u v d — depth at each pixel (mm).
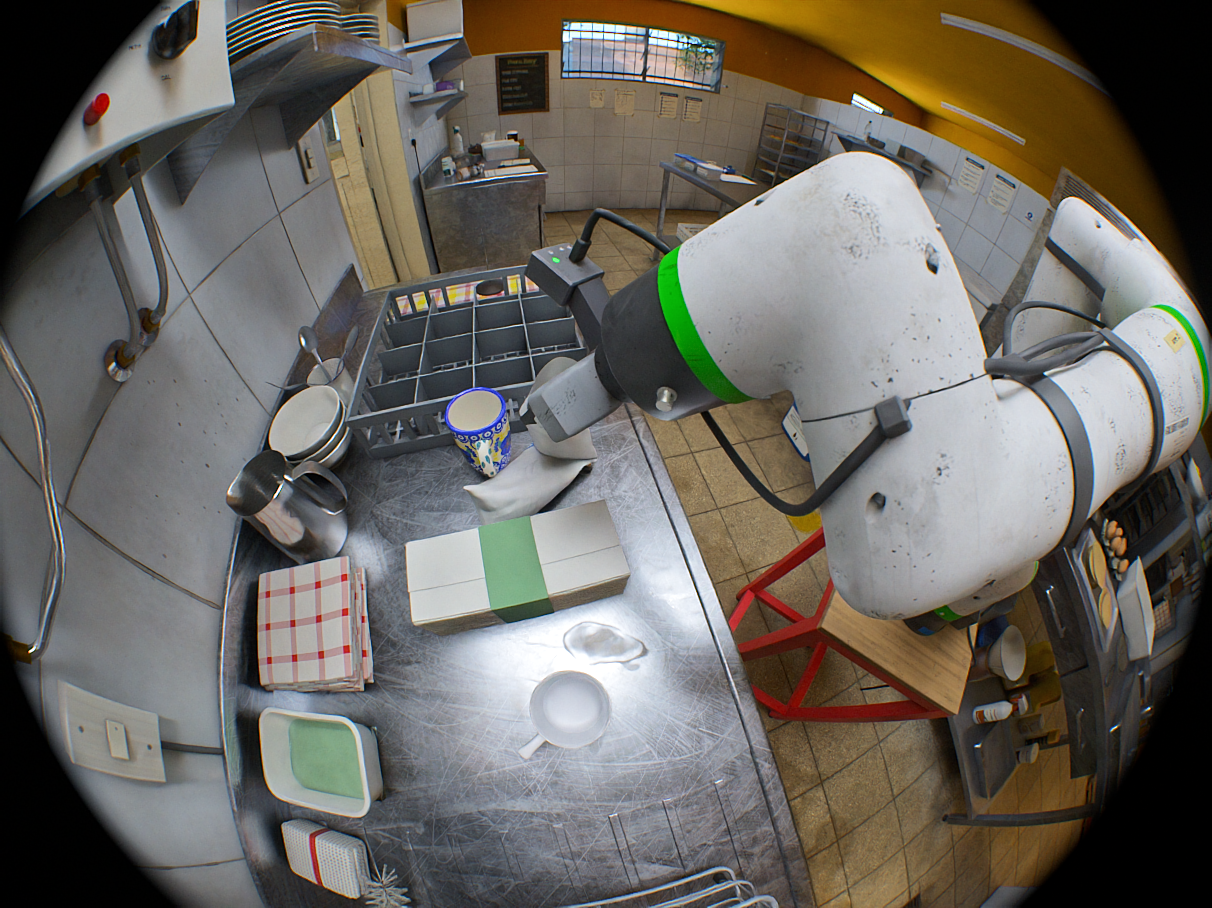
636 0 1762
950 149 1467
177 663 169
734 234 143
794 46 2132
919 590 107
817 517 1446
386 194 1384
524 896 192
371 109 1015
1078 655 268
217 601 270
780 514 1458
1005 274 1507
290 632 314
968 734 620
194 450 281
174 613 193
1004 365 87
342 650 309
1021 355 105
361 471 519
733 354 163
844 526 137
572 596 375
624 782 291
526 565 362
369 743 271
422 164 1643
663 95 2713
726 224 150
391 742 296
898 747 803
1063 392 76
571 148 3084
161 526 207
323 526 401
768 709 985
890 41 1054
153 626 155
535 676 364
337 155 2356
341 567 371
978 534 91
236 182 300
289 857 132
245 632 293
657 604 421
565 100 2630
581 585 353
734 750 309
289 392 510
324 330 650
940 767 684
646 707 346
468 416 492
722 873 209
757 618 1193
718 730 326
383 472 520
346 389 575
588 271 246
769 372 164
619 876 217
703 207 3940
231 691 226
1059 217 116
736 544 1376
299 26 121
